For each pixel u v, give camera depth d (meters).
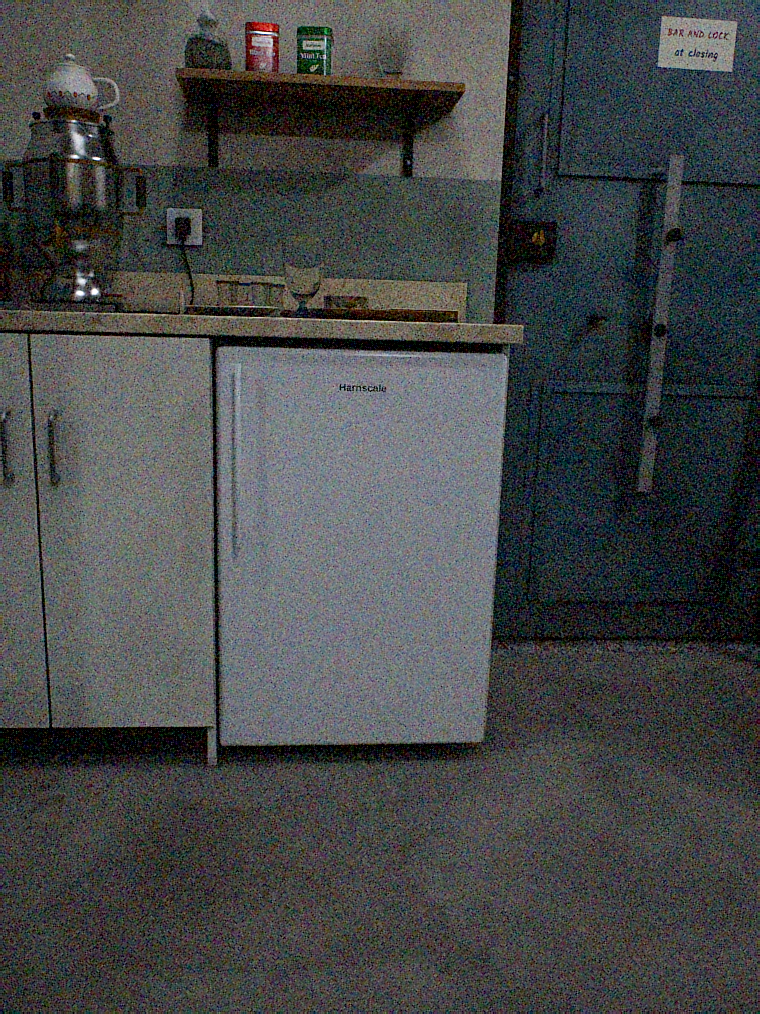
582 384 2.288
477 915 1.303
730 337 2.304
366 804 1.596
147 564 1.599
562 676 2.210
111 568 1.595
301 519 1.621
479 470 1.629
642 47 2.121
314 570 1.645
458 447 1.616
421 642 1.696
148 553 1.594
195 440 1.556
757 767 1.773
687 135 2.177
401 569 1.659
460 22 1.990
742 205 2.230
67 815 1.529
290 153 2.022
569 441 2.327
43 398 1.517
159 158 2.001
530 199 2.182
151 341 1.511
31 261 2.027
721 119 2.175
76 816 1.527
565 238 2.211
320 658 1.685
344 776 1.693
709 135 2.181
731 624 2.489
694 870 1.426
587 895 1.356
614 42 2.113
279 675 1.686
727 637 2.527
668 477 2.373
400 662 1.701
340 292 2.089
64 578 1.591
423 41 1.993
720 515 2.411
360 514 1.628
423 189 2.065
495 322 2.199
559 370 2.285
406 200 2.068
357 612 1.671
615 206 2.203
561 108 2.137
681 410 2.334
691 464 2.370
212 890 1.341
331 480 1.609
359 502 1.623
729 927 1.290
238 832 1.496
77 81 1.735
